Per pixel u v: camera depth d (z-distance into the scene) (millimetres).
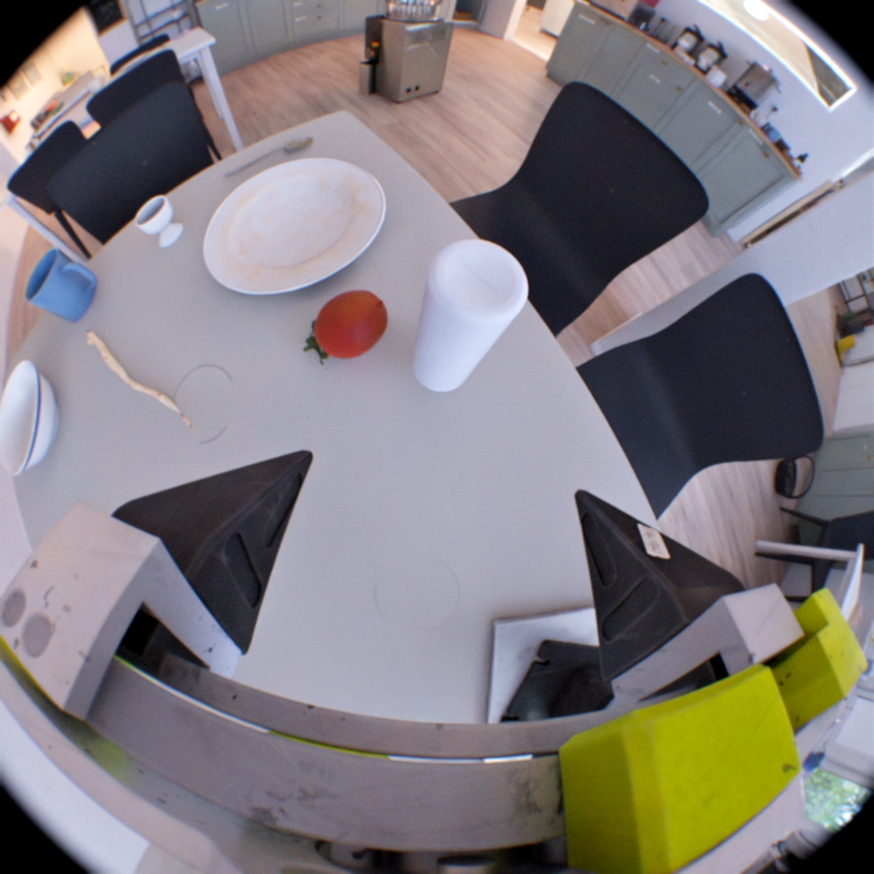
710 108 768
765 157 711
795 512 1193
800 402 381
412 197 320
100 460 236
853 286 2355
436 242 317
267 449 271
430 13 626
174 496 52
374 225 289
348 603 268
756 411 491
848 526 787
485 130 1270
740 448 551
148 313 260
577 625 284
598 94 347
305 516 271
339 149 316
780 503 1350
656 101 1030
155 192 450
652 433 698
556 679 266
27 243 722
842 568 867
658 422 702
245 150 297
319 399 283
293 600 260
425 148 1192
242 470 71
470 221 676
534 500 303
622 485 320
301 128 313
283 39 1031
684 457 688
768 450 479
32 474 204
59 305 189
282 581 261
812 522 1036
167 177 442
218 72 1035
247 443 269
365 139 323
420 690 266
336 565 270
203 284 274
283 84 1147
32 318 766
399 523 283
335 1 816
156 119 283
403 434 291
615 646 60
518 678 269
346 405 286
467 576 286
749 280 379
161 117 288
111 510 233
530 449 307
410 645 271
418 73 1041
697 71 604
